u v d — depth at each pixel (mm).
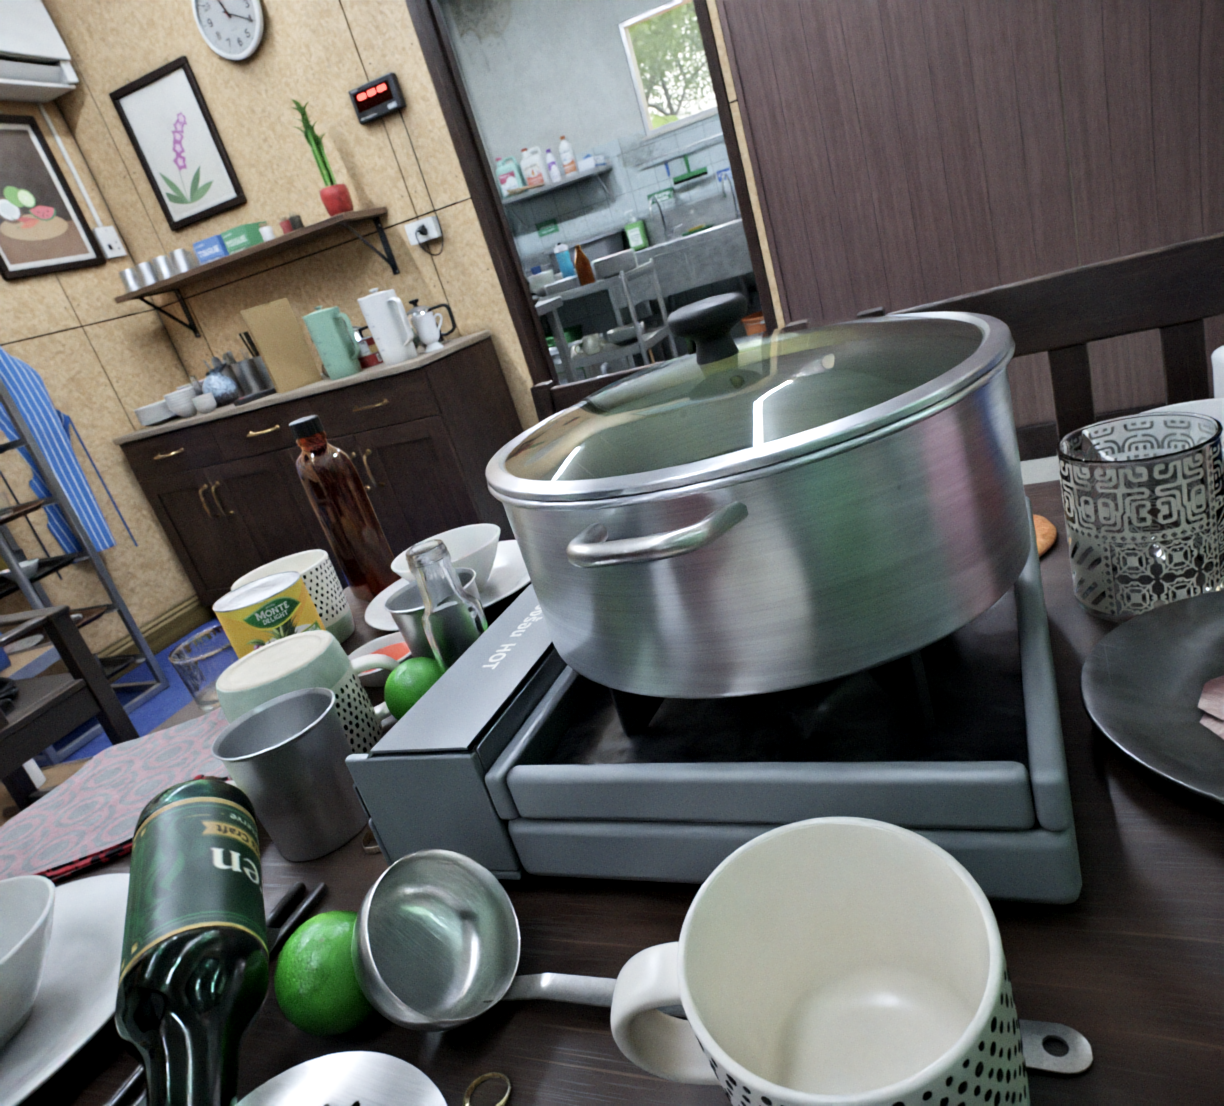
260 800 528
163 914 394
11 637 1568
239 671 645
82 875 611
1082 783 418
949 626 360
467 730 437
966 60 2423
